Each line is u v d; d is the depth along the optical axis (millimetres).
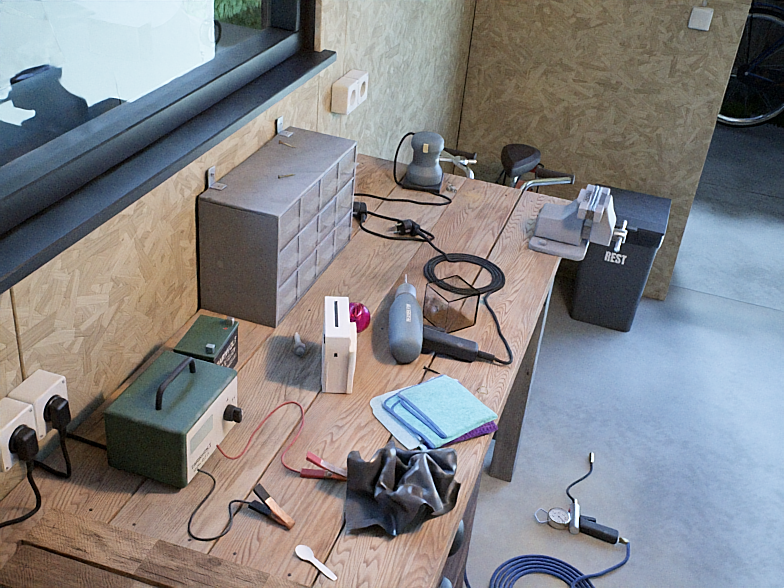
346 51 2267
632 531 2676
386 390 1636
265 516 1353
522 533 2624
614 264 3444
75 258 1371
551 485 2804
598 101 3524
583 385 3260
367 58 2432
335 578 1267
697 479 2897
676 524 2719
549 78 3541
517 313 1900
